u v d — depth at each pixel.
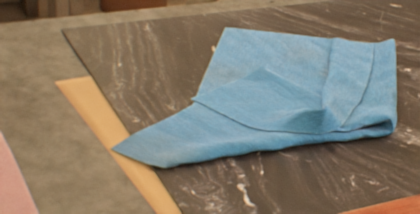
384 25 1.095
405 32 1.083
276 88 0.939
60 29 1.032
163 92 0.925
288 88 0.937
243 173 0.817
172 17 1.070
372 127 0.892
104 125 0.872
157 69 0.964
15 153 0.823
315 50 1.024
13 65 0.956
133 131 0.861
